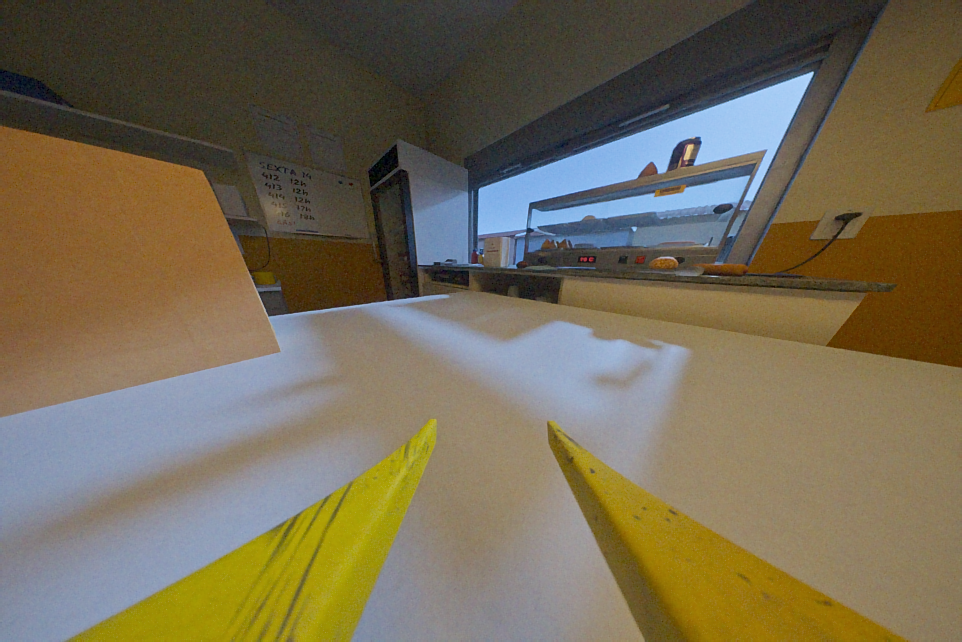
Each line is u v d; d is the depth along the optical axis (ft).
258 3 3.500
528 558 0.320
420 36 4.048
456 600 0.280
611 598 0.283
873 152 1.811
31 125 2.603
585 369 0.893
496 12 3.641
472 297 2.651
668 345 1.171
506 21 3.685
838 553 0.331
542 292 4.507
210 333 0.851
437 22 3.806
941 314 1.779
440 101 5.283
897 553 0.332
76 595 0.279
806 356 1.053
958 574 0.310
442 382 0.782
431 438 0.271
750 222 2.458
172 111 3.234
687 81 2.445
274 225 4.349
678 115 2.659
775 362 0.983
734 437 0.551
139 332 0.729
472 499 0.399
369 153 5.190
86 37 2.687
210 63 3.346
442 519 0.367
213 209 0.806
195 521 0.360
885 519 0.376
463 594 0.285
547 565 0.313
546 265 2.953
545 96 3.539
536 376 0.833
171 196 0.729
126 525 0.353
